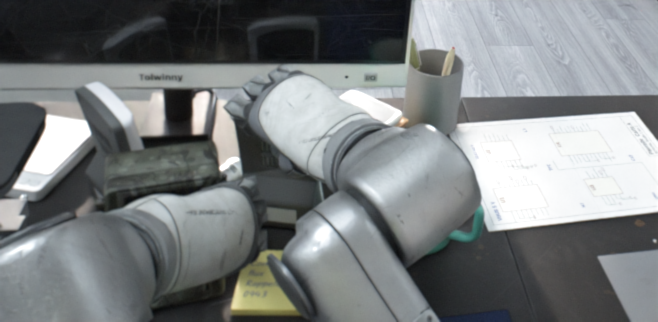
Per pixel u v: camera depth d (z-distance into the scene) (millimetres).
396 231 473
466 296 765
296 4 811
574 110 1113
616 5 3301
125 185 631
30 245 379
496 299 767
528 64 2710
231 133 949
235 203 561
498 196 912
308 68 852
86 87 744
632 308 780
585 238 868
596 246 858
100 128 732
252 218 574
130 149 723
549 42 2890
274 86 627
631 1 3365
